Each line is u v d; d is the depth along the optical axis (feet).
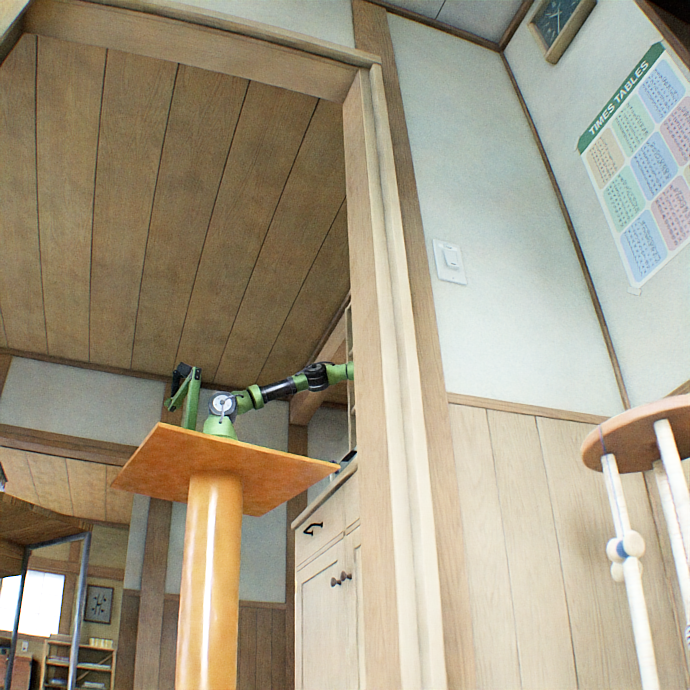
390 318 4.076
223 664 4.452
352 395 8.307
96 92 7.926
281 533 13.346
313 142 8.885
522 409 4.083
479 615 3.157
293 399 15.001
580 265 5.326
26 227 10.080
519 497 3.686
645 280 4.536
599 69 5.422
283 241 10.671
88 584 24.578
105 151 8.827
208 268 11.215
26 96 7.849
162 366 14.050
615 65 5.182
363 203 4.849
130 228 10.258
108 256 10.832
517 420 4.027
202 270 11.257
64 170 9.076
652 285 4.455
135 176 9.288
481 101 6.427
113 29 5.279
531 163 6.035
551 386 4.336
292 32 5.547
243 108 8.330
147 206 9.846
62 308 12.091
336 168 9.319
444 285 4.519
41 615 23.250
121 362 13.877
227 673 4.439
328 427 15.284
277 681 11.460
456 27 7.278
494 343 4.368
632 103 4.902
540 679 3.042
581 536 3.679
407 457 3.514
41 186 9.316
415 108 5.822
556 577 3.450
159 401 14.075
